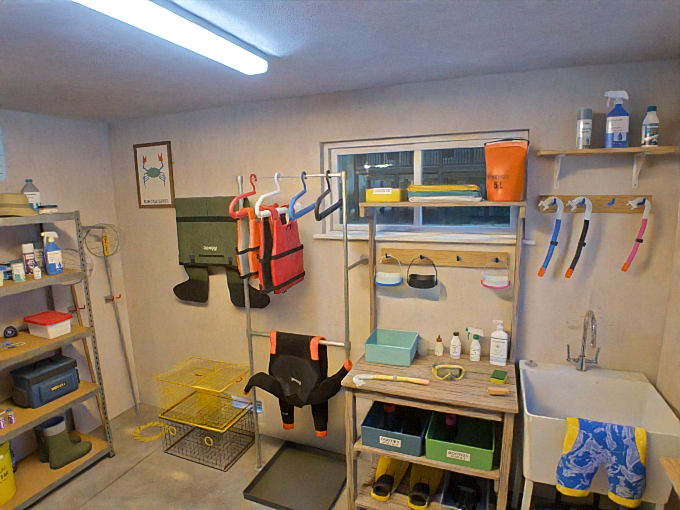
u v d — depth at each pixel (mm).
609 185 1914
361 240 2454
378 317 2497
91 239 3020
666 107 1770
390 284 2302
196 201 2744
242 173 2695
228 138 2692
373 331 2415
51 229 2725
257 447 2595
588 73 1867
